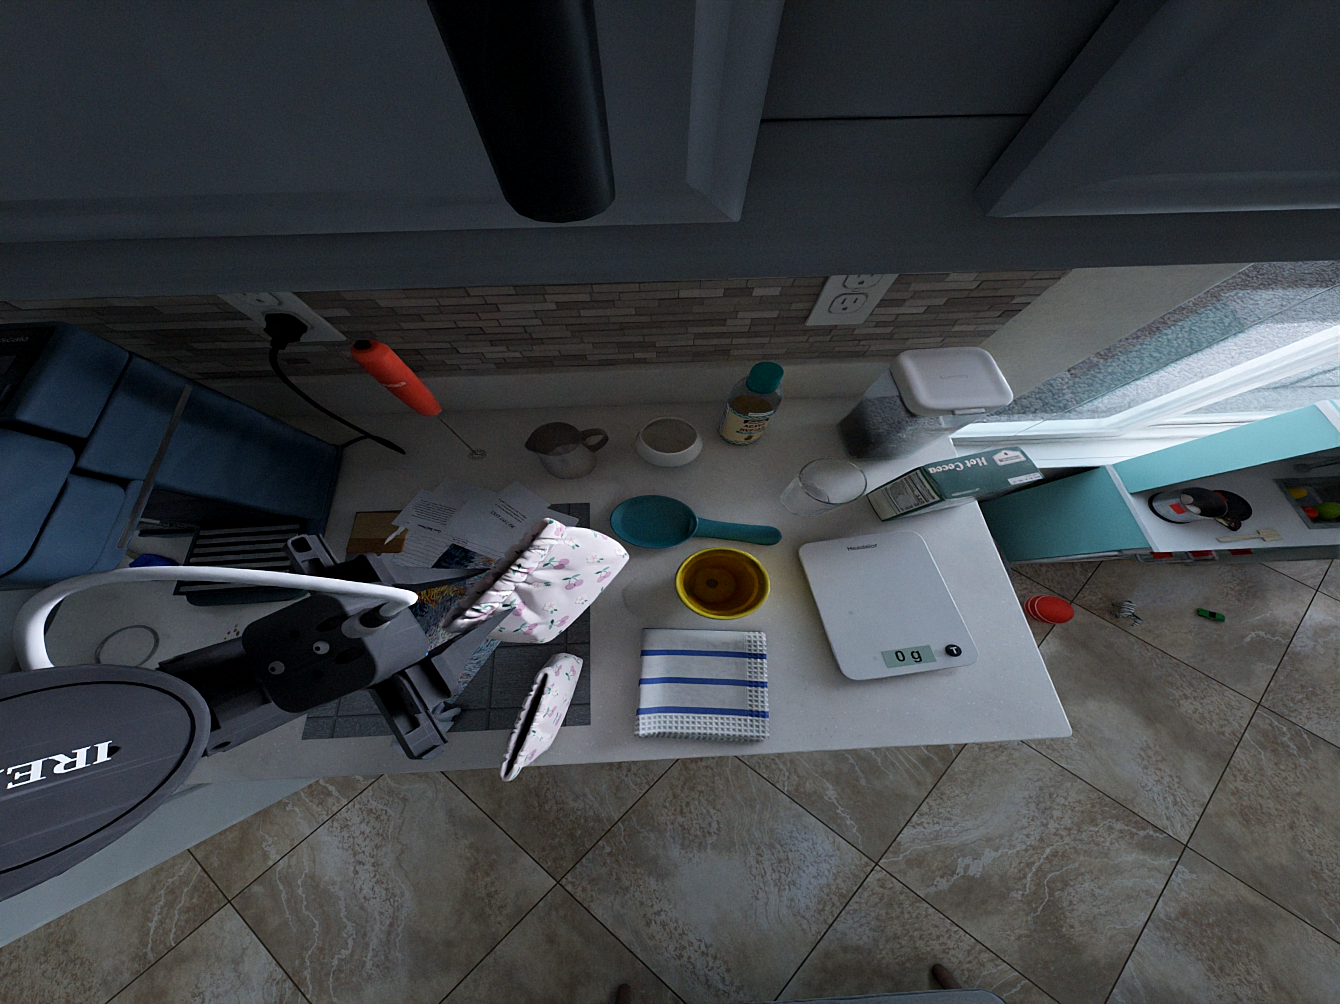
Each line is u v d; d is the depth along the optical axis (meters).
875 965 1.030
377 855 1.116
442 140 0.059
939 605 0.504
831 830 1.139
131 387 0.360
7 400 0.297
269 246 0.093
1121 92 0.060
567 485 0.588
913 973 1.024
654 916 1.066
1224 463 0.848
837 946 1.044
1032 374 0.638
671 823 1.145
